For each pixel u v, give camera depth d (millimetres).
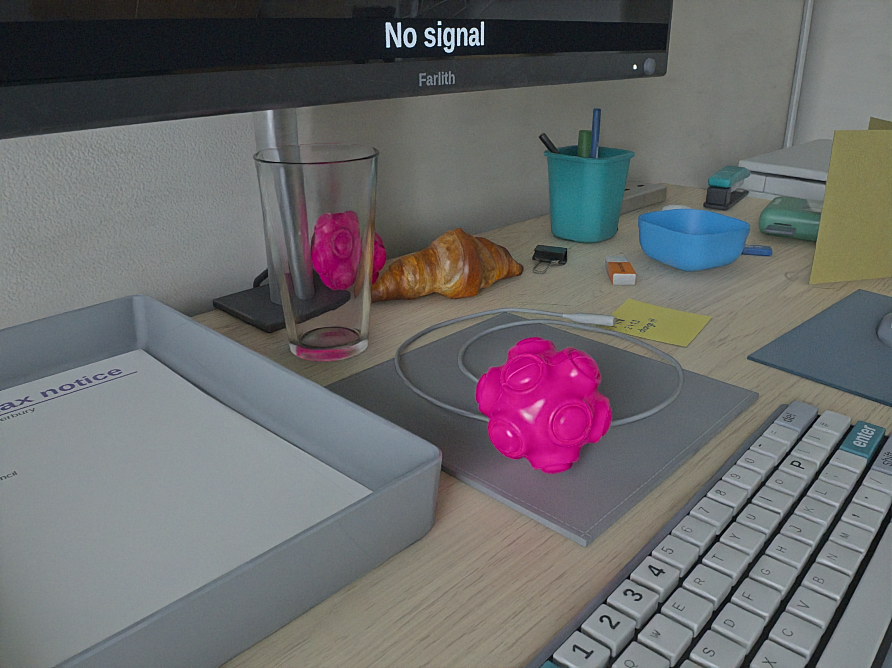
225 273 668
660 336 582
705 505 342
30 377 502
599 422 381
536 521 365
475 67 424
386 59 375
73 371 511
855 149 655
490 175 899
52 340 509
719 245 711
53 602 301
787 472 369
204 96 310
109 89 281
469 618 304
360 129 735
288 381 424
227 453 411
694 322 609
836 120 1532
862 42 1453
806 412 424
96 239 573
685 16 1135
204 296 659
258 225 679
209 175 629
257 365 445
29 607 298
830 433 404
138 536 343
